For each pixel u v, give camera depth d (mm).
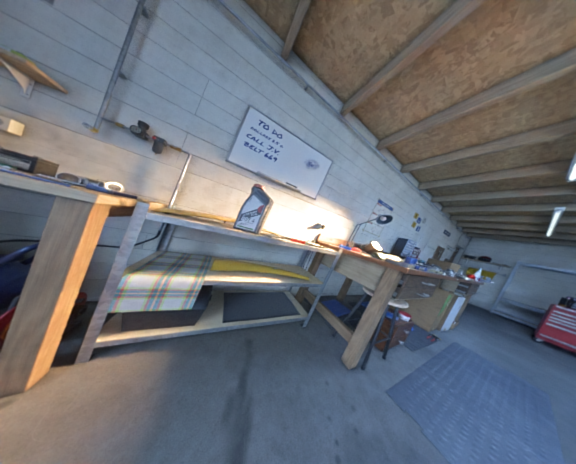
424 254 2942
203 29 755
